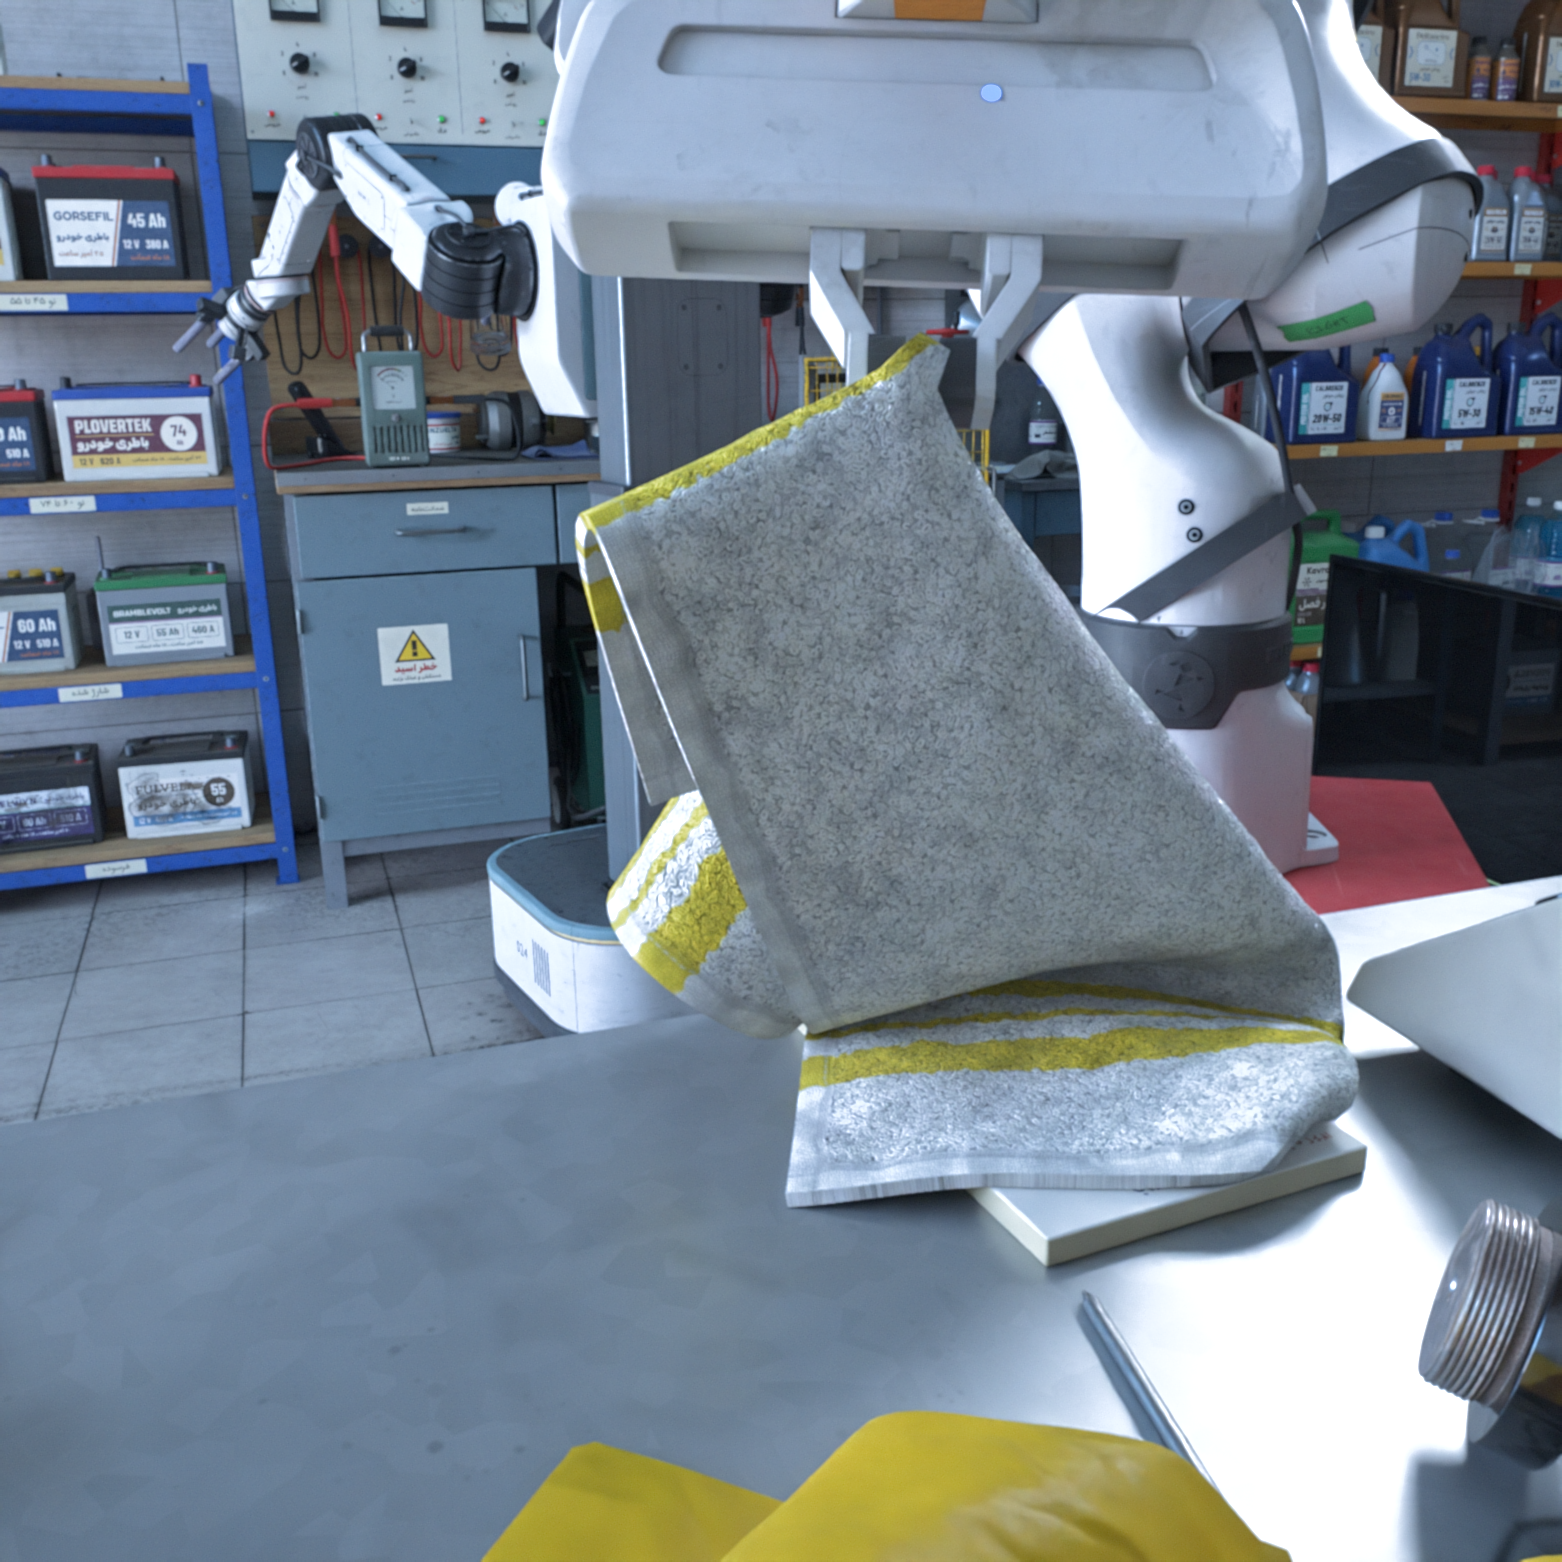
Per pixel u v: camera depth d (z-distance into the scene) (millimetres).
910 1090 414
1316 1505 281
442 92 2946
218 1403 313
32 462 2803
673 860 419
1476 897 583
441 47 2925
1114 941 432
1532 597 2699
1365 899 786
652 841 429
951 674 375
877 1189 376
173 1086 2246
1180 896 420
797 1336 331
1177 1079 405
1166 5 383
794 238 400
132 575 2937
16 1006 2530
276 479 2682
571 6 410
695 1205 382
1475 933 406
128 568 3032
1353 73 725
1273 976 471
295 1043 2380
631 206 380
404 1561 271
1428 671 2984
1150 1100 399
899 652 372
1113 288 401
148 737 3126
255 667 2973
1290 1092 385
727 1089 441
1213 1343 327
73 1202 388
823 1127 406
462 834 3000
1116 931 427
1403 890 797
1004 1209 369
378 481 2740
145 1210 384
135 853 2989
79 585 3133
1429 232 697
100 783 3099
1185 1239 365
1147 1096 401
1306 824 832
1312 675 3914
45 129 2897
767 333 3453
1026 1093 409
